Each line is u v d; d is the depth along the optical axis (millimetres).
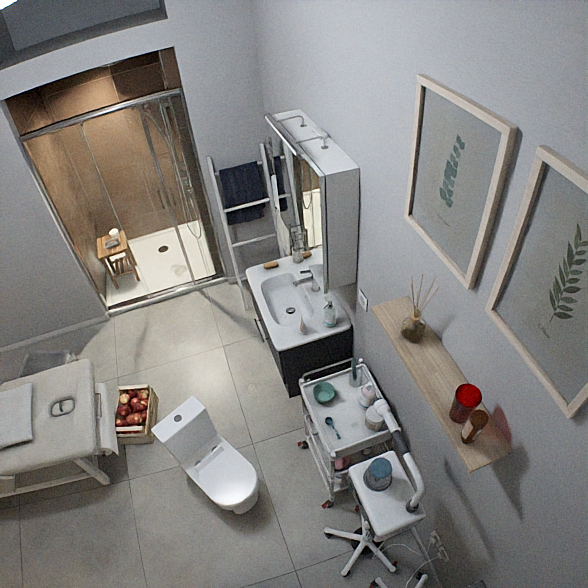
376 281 1803
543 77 636
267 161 3100
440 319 1341
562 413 849
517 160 789
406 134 1189
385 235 1572
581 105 580
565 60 572
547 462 934
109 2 2542
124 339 3497
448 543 1741
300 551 2247
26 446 2157
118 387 2905
